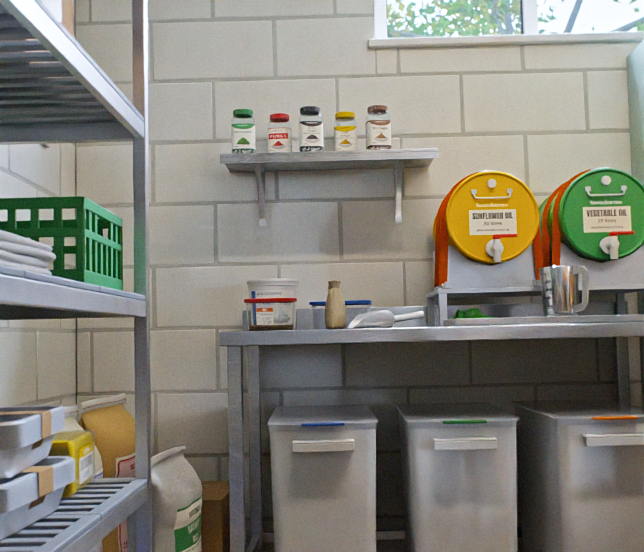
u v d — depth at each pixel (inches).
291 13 119.46
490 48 118.64
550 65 118.33
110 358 116.72
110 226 68.32
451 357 115.89
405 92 118.42
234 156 107.87
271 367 116.27
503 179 100.67
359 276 116.84
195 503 87.98
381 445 115.28
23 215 98.10
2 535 49.75
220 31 119.49
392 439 115.31
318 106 118.54
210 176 118.18
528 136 117.76
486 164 117.59
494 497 89.65
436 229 107.46
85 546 53.66
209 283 117.17
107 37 119.75
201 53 119.32
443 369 115.81
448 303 116.41
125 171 118.40
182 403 116.17
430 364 115.88
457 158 117.71
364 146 118.02
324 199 117.72
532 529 103.00
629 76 116.47
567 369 115.56
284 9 119.51
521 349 115.84
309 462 90.74
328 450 89.43
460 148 117.80
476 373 115.72
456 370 115.77
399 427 115.40
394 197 117.56
